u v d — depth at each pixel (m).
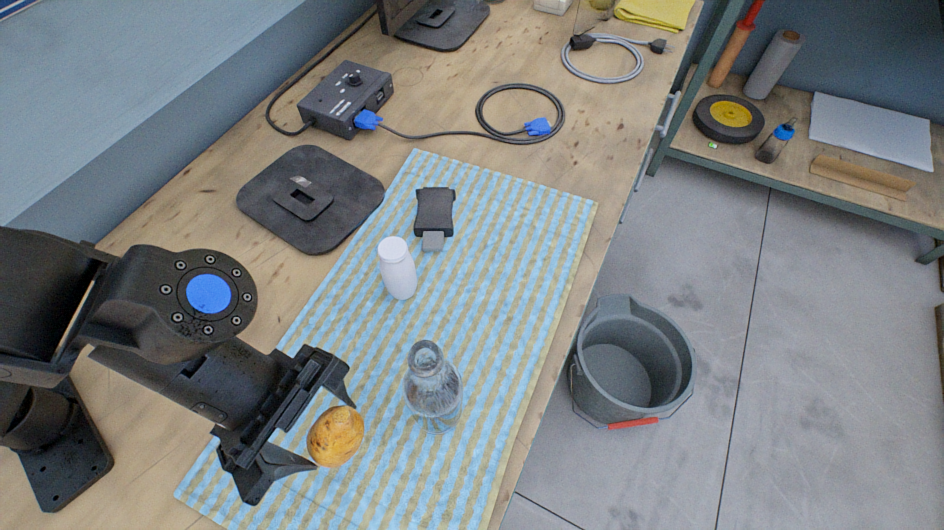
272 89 0.853
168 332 0.228
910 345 1.379
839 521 1.124
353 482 0.471
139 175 0.680
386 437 0.496
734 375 1.335
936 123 1.692
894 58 1.600
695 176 1.785
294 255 0.638
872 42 1.594
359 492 0.466
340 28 0.960
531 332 0.563
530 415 0.510
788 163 1.582
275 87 0.858
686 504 1.149
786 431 1.245
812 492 1.160
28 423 0.454
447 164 0.730
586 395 1.189
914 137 1.631
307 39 0.886
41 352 0.240
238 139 0.776
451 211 0.645
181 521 0.457
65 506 0.465
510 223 0.660
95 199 0.635
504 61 0.893
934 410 1.270
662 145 1.654
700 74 1.396
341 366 0.324
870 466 1.192
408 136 0.756
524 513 1.143
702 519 1.130
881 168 1.563
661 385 1.235
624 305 1.225
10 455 0.494
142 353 0.252
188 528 0.453
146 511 0.462
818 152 1.611
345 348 0.555
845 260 1.554
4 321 0.227
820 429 1.246
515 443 0.494
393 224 0.662
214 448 0.492
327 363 0.320
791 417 1.265
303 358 0.322
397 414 0.509
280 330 0.574
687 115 1.733
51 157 0.567
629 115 0.797
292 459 0.367
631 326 1.261
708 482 1.177
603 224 0.662
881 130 1.654
